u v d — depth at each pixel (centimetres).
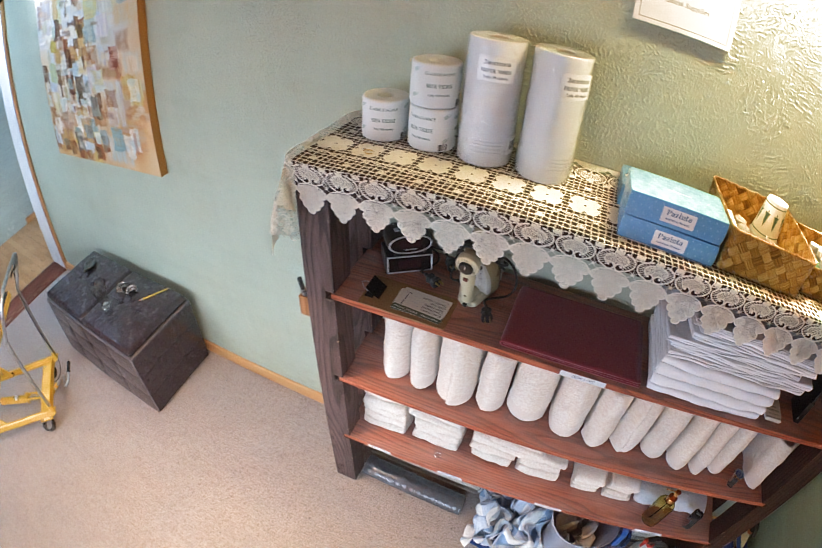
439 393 134.5
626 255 79.5
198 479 172.3
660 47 79.8
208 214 163.6
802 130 74.9
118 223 196.3
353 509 174.0
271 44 110.8
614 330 112.1
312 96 117.6
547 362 104.7
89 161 176.5
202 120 136.0
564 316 114.6
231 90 124.8
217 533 155.4
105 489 156.3
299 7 101.5
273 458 187.0
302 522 166.4
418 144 99.1
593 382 102.2
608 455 123.3
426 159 97.2
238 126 132.6
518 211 84.1
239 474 178.2
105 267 203.3
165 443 182.1
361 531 166.9
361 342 157.1
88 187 190.0
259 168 140.2
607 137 97.4
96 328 172.3
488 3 87.7
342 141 101.2
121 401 193.9
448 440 154.1
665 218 75.2
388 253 121.5
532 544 159.8
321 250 107.3
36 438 163.3
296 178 96.7
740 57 72.9
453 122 96.9
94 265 203.5
